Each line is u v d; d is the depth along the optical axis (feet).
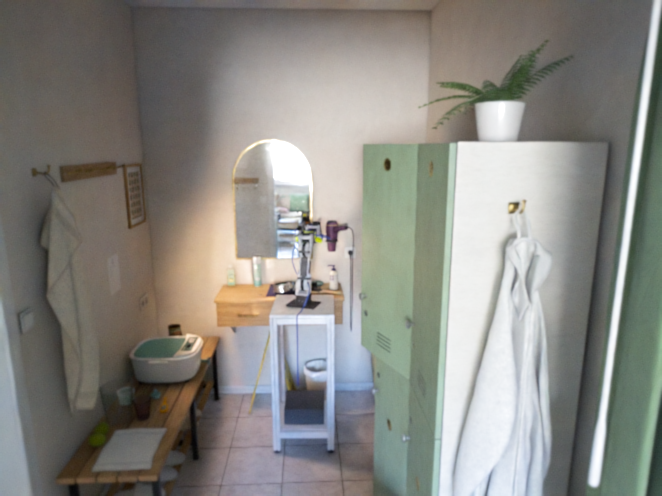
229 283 10.825
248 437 9.856
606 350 3.031
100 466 6.661
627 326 2.680
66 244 6.335
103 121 8.358
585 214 4.189
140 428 7.553
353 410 10.853
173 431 7.499
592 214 4.192
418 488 5.312
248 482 8.541
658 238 2.375
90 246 7.798
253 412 10.778
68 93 7.137
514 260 3.819
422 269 5.021
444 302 4.303
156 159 10.403
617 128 4.096
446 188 4.122
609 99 4.199
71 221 6.343
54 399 6.639
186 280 11.013
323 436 9.268
